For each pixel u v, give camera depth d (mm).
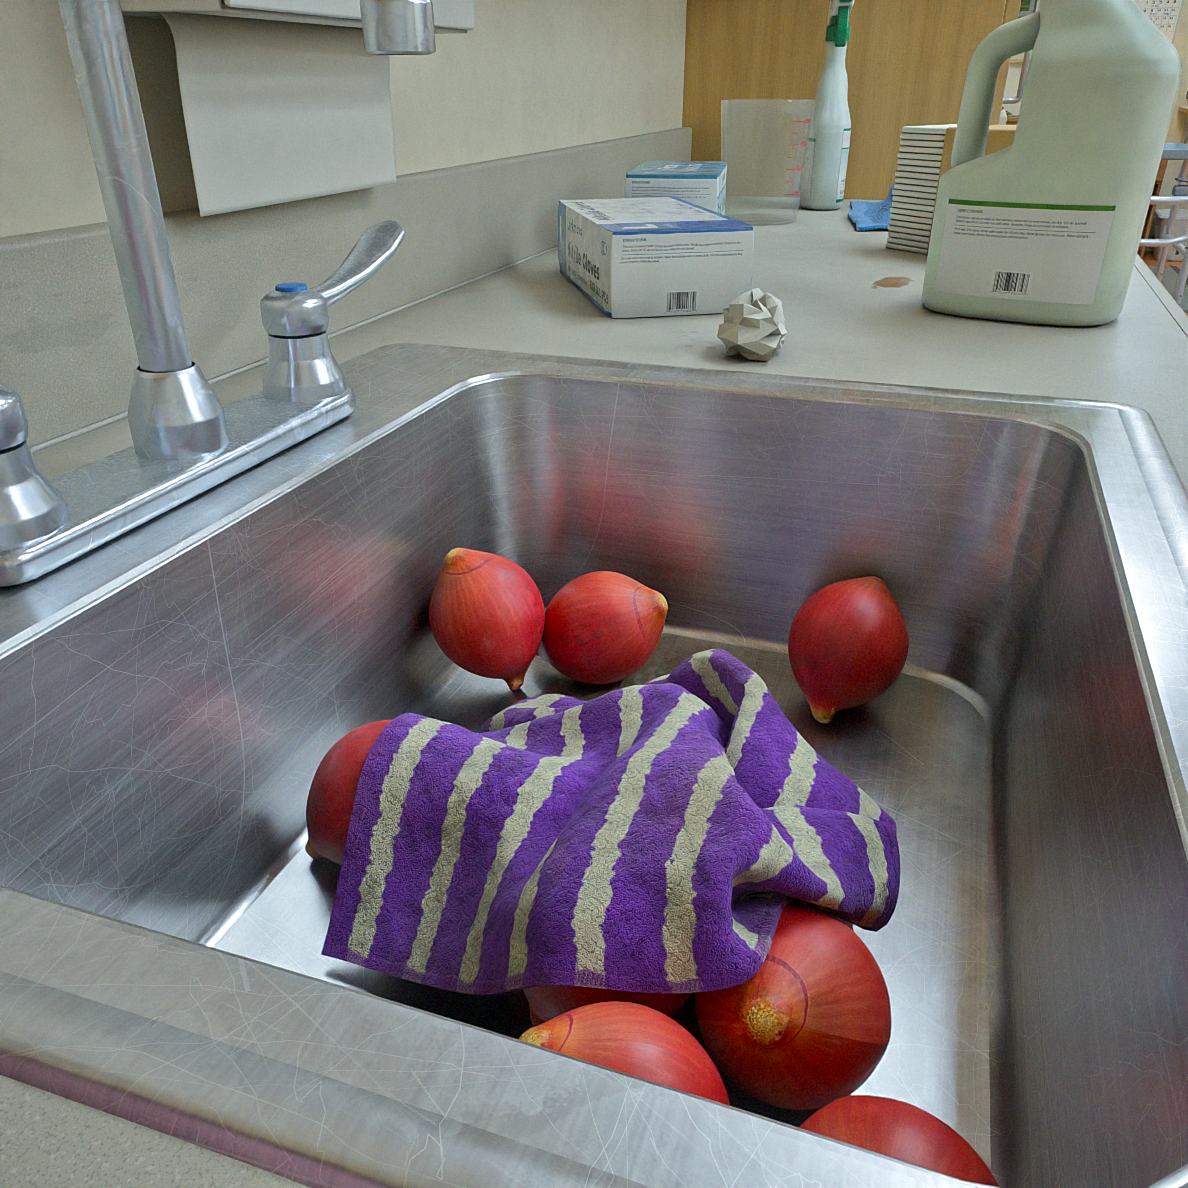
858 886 383
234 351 659
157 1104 188
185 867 434
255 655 464
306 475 491
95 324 551
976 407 585
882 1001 355
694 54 1582
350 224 762
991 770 558
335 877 485
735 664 499
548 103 1121
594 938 353
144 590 397
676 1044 321
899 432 601
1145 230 6421
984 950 445
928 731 592
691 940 342
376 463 547
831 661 580
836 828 399
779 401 617
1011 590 593
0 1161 183
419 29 354
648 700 474
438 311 840
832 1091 346
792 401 615
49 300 521
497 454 670
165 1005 209
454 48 909
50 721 361
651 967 346
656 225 812
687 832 365
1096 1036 293
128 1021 205
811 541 644
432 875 431
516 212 1039
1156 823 281
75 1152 184
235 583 447
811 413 614
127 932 227
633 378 646
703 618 690
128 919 406
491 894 404
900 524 621
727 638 687
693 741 416
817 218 1383
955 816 525
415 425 583
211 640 436
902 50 1489
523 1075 194
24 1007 207
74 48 396
